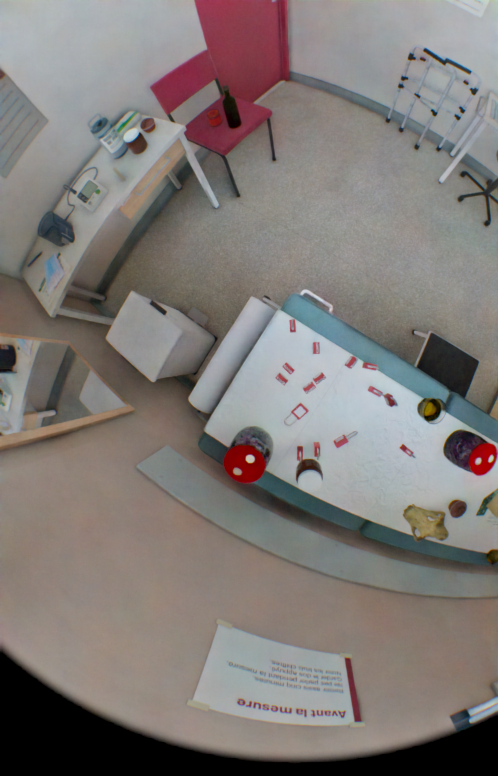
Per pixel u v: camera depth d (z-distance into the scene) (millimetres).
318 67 1670
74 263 859
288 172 1742
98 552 249
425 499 775
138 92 916
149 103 1032
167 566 322
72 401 575
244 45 1262
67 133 727
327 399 841
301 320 881
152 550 341
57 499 284
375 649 235
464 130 1503
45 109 535
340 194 1713
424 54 1099
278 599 361
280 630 266
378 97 1703
